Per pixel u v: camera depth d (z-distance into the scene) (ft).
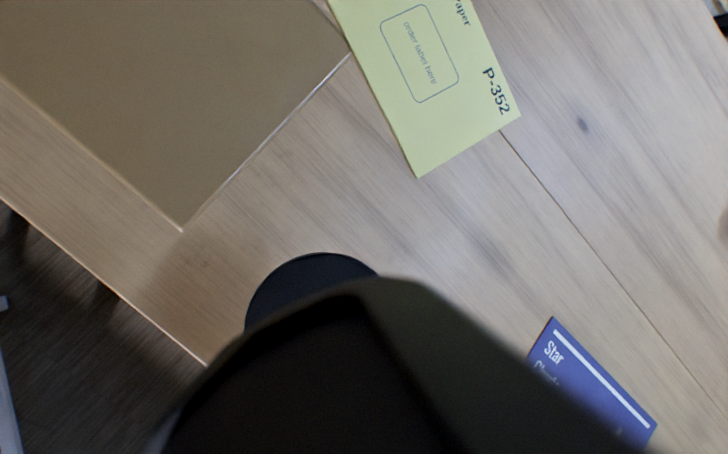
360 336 0.216
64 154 1.061
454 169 1.433
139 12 1.115
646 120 1.730
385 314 0.206
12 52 1.024
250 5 1.208
